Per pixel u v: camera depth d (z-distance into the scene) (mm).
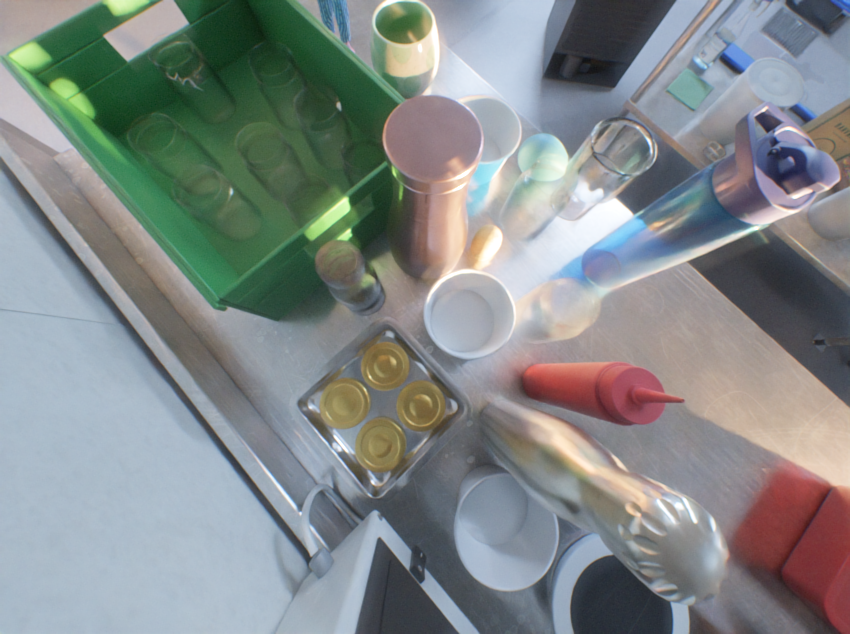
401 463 348
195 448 278
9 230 291
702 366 390
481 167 380
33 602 138
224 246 388
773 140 204
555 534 290
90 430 215
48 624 137
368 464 338
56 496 173
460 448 359
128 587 169
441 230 282
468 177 215
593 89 1575
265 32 434
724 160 226
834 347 1348
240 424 312
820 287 1402
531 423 227
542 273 406
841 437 379
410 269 363
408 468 331
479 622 325
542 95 1555
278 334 377
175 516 218
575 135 1515
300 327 380
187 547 210
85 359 254
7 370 200
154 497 216
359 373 368
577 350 388
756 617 336
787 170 202
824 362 1332
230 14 401
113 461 212
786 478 366
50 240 328
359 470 342
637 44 1357
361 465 346
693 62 1291
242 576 226
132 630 158
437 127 211
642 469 362
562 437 193
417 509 344
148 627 163
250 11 414
